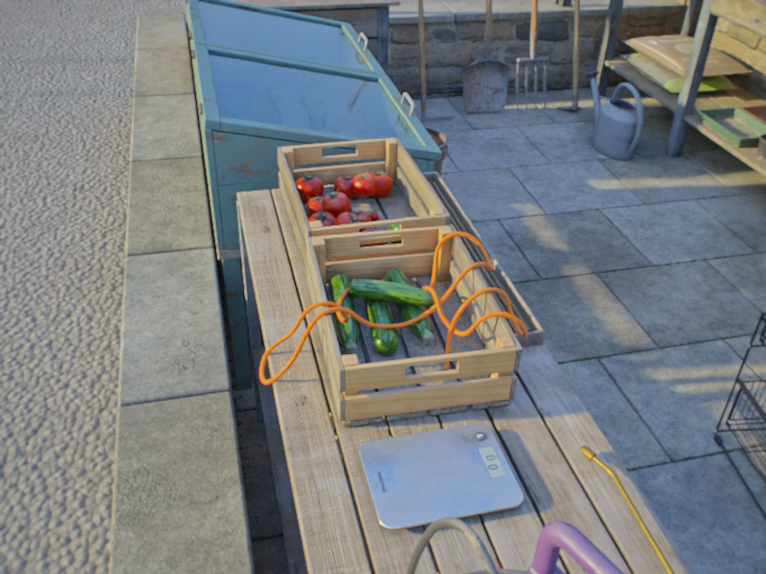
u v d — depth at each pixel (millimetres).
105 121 4167
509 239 3258
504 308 1516
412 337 1425
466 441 1204
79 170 3678
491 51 4524
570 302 2893
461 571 1032
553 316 2817
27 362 2528
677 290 2982
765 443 2326
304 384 1327
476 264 1411
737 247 3265
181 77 3345
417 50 4406
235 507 1455
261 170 2009
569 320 2800
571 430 1256
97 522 2017
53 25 5553
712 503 2124
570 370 2569
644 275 3062
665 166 3903
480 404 1283
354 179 1800
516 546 1067
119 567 1341
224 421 1641
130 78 4717
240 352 2349
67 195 3471
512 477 1146
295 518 1675
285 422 1250
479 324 1406
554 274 3048
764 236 3349
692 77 3735
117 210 3373
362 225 1531
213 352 1827
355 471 1170
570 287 2976
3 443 2234
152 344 1845
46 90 4511
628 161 3938
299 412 1270
